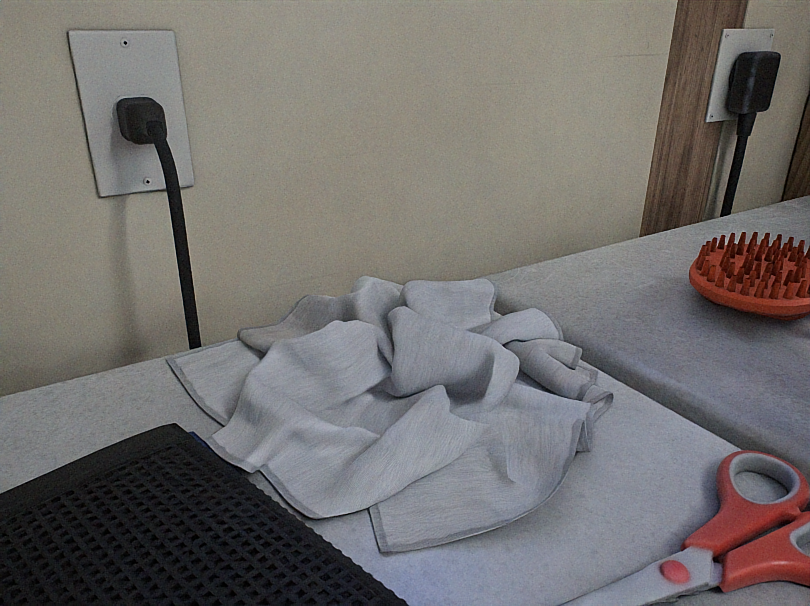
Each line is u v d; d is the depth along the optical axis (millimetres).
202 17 467
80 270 482
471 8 587
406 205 625
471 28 595
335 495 296
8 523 272
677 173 844
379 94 567
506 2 606
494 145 659
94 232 478
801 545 275
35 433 349
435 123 610
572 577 262
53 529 267
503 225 705
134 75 452
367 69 552
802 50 903
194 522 271
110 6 434
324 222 582
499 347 357
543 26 639
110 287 499
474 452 325
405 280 657
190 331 449
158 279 517
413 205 629
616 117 743
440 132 617
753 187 959
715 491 310
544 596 253
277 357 362
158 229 503
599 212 786
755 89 808
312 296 465
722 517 279
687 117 814
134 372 410
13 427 354
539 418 323
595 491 310
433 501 301
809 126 956
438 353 355
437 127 613
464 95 617
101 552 255
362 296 430
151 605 232
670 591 246
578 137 721
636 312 500
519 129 670
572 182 741
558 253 771
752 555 259
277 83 514
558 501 303
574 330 472
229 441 334
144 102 441
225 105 498
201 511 279
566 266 591
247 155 521
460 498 303
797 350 444
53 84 432
